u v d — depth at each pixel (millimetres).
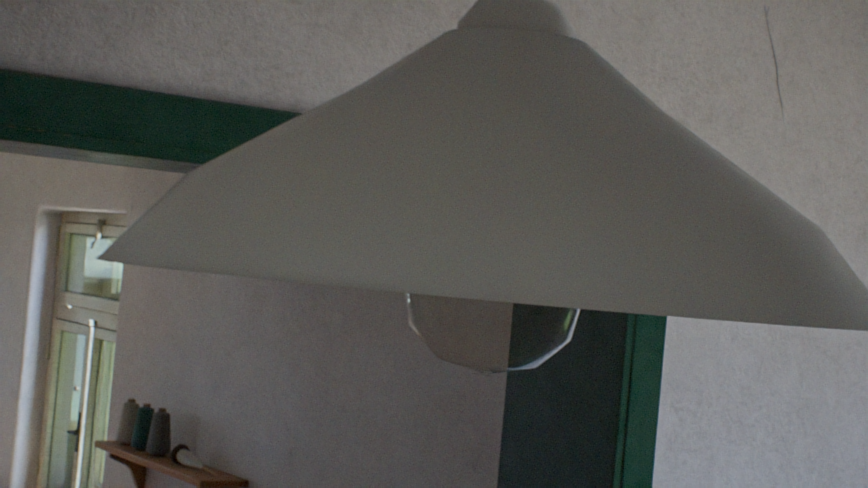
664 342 1887
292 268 404
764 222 441
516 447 2010
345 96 489
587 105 463
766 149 1995
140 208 5342
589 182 422
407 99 463
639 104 481
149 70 1515
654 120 474
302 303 4361
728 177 459
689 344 1932
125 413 5033
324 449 4196
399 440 3898
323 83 1625
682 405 1929
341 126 457
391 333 3970
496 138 436
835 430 2088
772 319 409
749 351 1992
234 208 433
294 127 474
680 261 408
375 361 4021
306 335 4327
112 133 1480
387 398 3960
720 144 1949
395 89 474
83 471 5823
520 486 1996
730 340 1972
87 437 5827
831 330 2077
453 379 3728
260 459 4487
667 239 412
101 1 1485
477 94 461
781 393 2027
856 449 2113
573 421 1920
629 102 478
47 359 6190
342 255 403
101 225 5868
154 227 457
